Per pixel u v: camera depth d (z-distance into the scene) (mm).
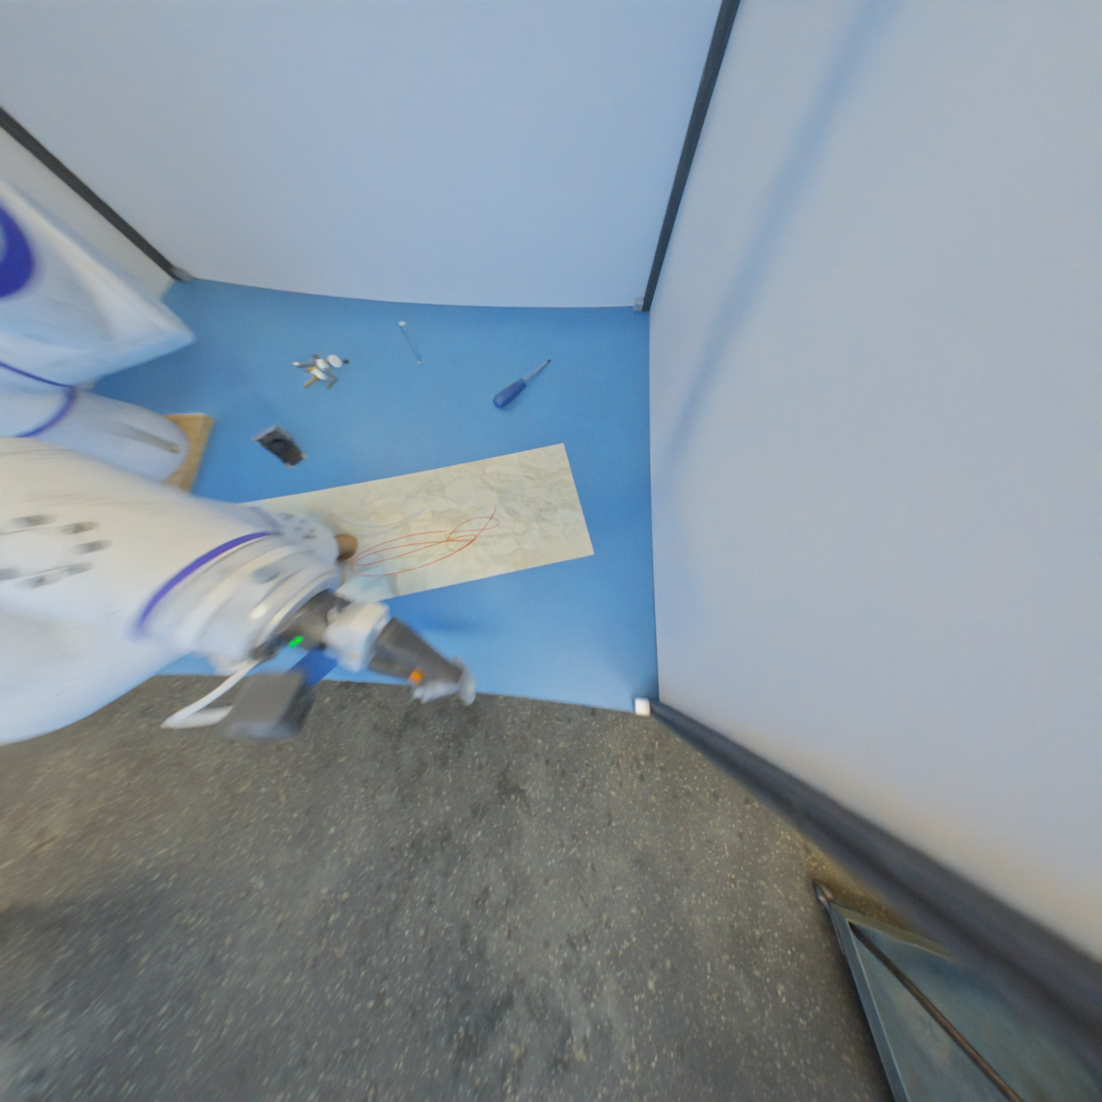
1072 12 151
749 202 347
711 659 320
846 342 199
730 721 284
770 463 250
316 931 1054
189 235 804
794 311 248
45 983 1094
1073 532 118
